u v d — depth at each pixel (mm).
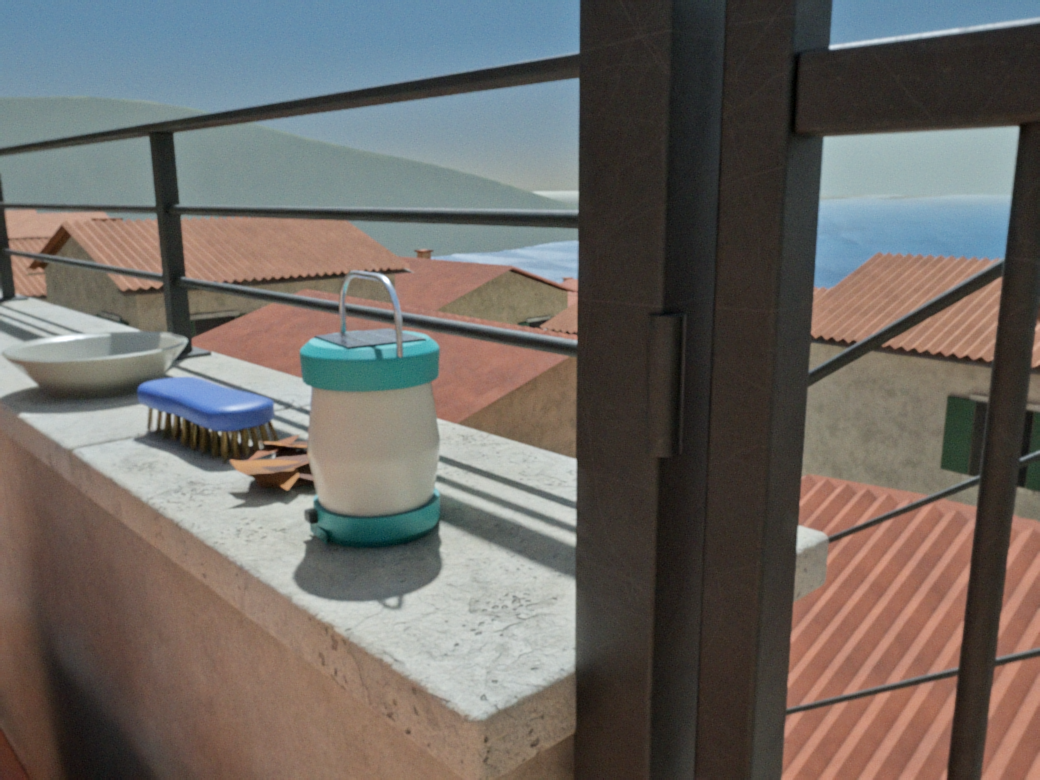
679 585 403
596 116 372
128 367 1004
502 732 406
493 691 414
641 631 399
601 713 427
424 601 506
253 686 654
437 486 705
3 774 834
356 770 551
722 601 374
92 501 892
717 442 364
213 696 720
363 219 872
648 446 375
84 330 1533
